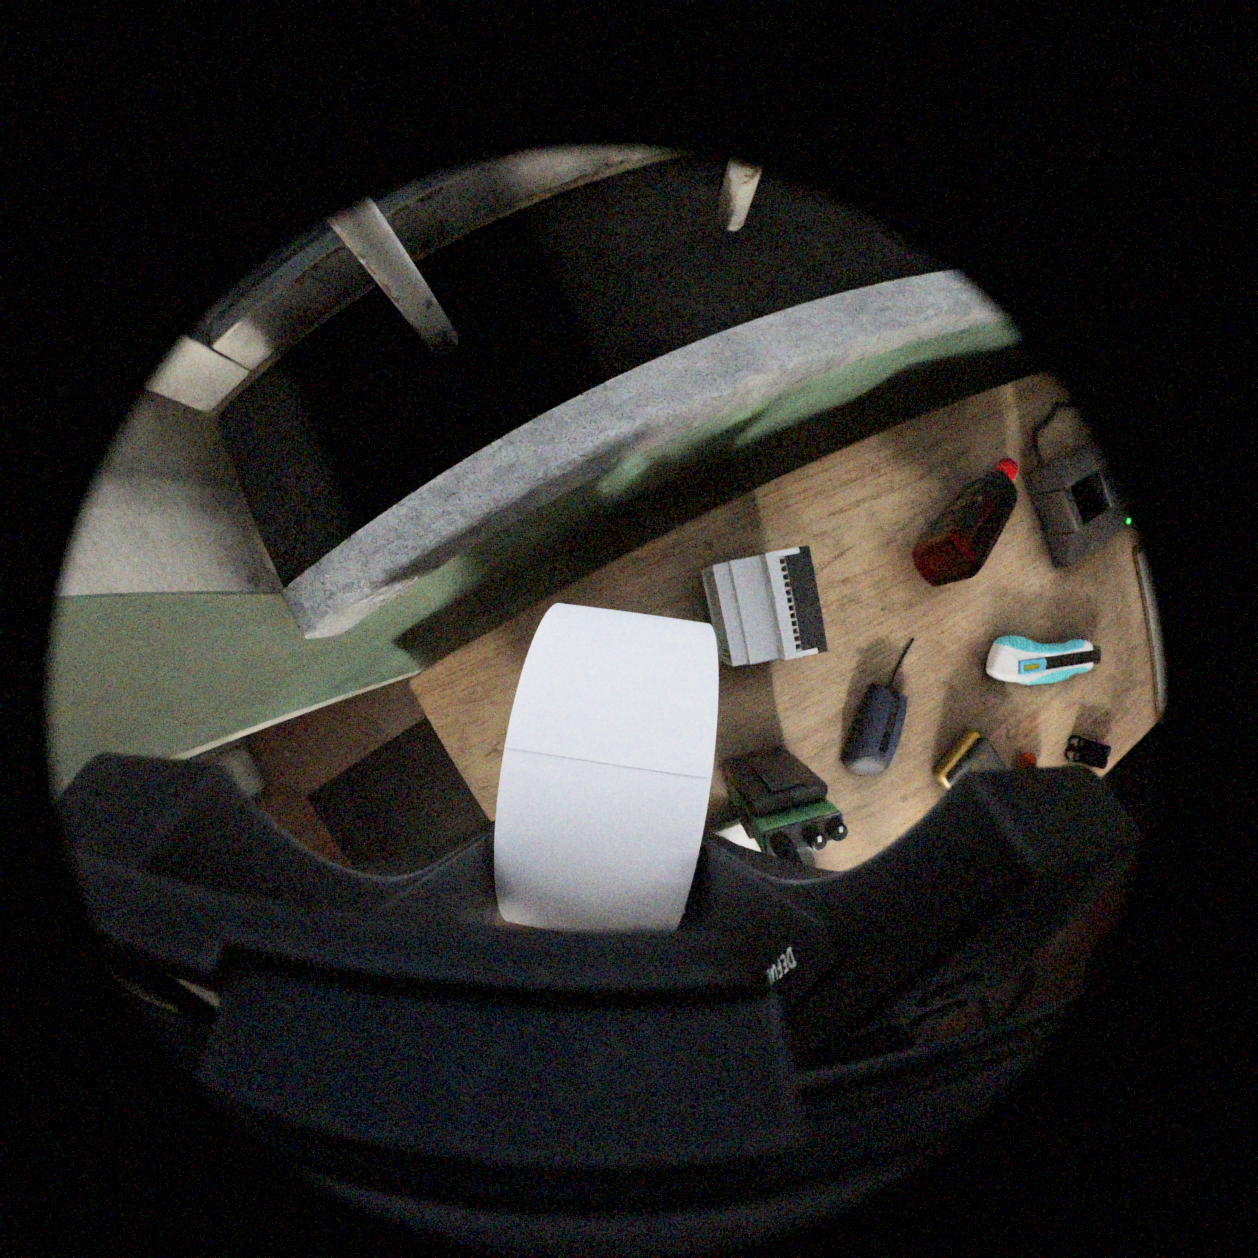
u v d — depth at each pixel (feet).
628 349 0.497
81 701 0.393
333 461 0.530
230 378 0.479
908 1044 0.184
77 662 0.329
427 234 0.439
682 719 0.369
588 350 0.498
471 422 0.519
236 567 0.498
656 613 1.256
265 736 4.066
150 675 0.493
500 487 0.535
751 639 1.024
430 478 0.534
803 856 1.341
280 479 0.534
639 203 0.447
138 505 0.354
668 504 1.624
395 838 4.200
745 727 1.309
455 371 0.506
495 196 0.420
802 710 1.295
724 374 0.499
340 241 0.379
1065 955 4.425
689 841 0.355
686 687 0.383
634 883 0.367
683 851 0.356
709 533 1.211
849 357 0.527
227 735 1.121
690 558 1.226
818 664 1.269
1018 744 1.295
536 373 0.505
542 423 0.518
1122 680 1.233
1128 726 1.265
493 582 1.383
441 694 1.314
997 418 1.091
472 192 0.397
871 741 1.226
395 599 0.956
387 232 0.271
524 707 0.373
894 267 0.447
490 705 1.316
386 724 4.001
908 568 1.206
